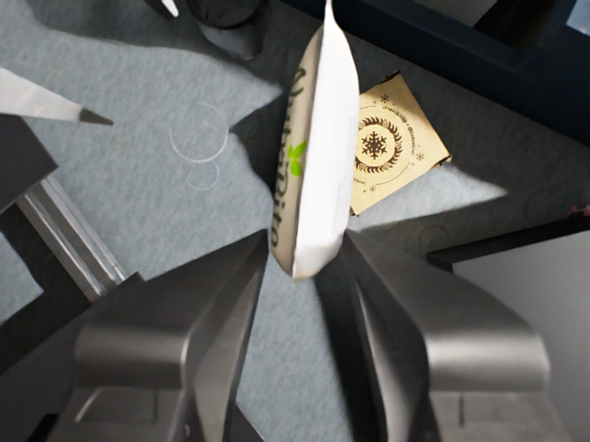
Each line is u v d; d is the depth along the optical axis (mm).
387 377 105
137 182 531
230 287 98
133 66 525
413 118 463
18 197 490
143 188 531
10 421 501
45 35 527
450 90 513
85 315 492
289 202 120
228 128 524
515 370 69
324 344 531
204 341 81
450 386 69
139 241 534
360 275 119
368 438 534
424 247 522
